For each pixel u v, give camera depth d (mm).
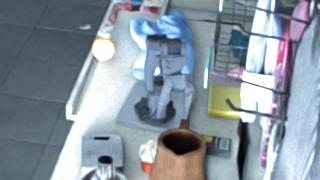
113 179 1816
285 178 644
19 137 3327
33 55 3844
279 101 1224
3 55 3827
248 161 2029
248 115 1401
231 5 3006
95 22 4137
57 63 3800
